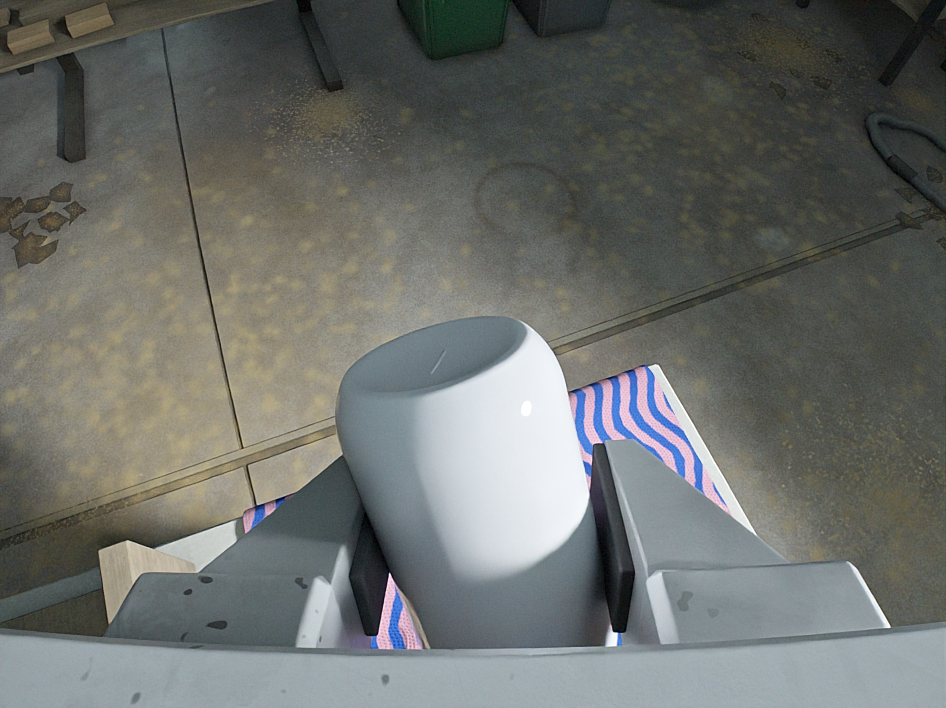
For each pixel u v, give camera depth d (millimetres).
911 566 1228
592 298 1535
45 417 1316
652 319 1520
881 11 2317
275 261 1553
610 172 1756
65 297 1476
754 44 2123
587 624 82
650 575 67
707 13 2206
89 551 1179
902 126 1915
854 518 1278
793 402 1414
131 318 1453
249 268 1539
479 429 67
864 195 1768
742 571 62
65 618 336
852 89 2029
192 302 1483
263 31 2039
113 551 289
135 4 1571
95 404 1338
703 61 2050
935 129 1953
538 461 71
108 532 1199
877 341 1509
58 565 1160
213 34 2026
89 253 1546
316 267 1549
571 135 1827
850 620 56
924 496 1307
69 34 1501
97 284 1498
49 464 1263
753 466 1332
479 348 80
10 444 1279
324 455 1307
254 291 1506
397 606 364
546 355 76
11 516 1201
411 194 1682
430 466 67
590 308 1520
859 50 2156
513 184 1716
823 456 1349
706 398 1410
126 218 1608
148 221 1605
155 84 1888
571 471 77
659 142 1830
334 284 1525
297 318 1472
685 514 77
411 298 1513
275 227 1608
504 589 73
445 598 75
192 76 1910
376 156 1750
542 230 1637
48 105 1832
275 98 1861
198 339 1432
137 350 1411
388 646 352
